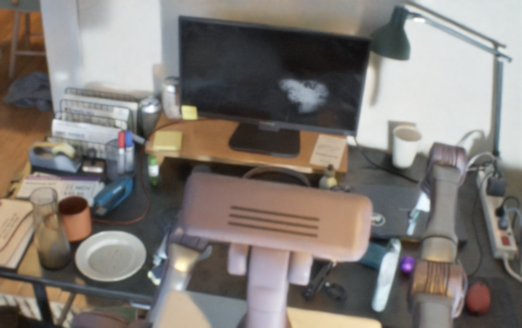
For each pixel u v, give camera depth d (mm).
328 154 1813
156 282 1500
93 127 1876
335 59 1664
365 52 1639
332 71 1685
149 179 1828
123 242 1594
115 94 2021
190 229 640
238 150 1799
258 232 634
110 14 1864
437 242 1154
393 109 1929
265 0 1783
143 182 1815
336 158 1799
